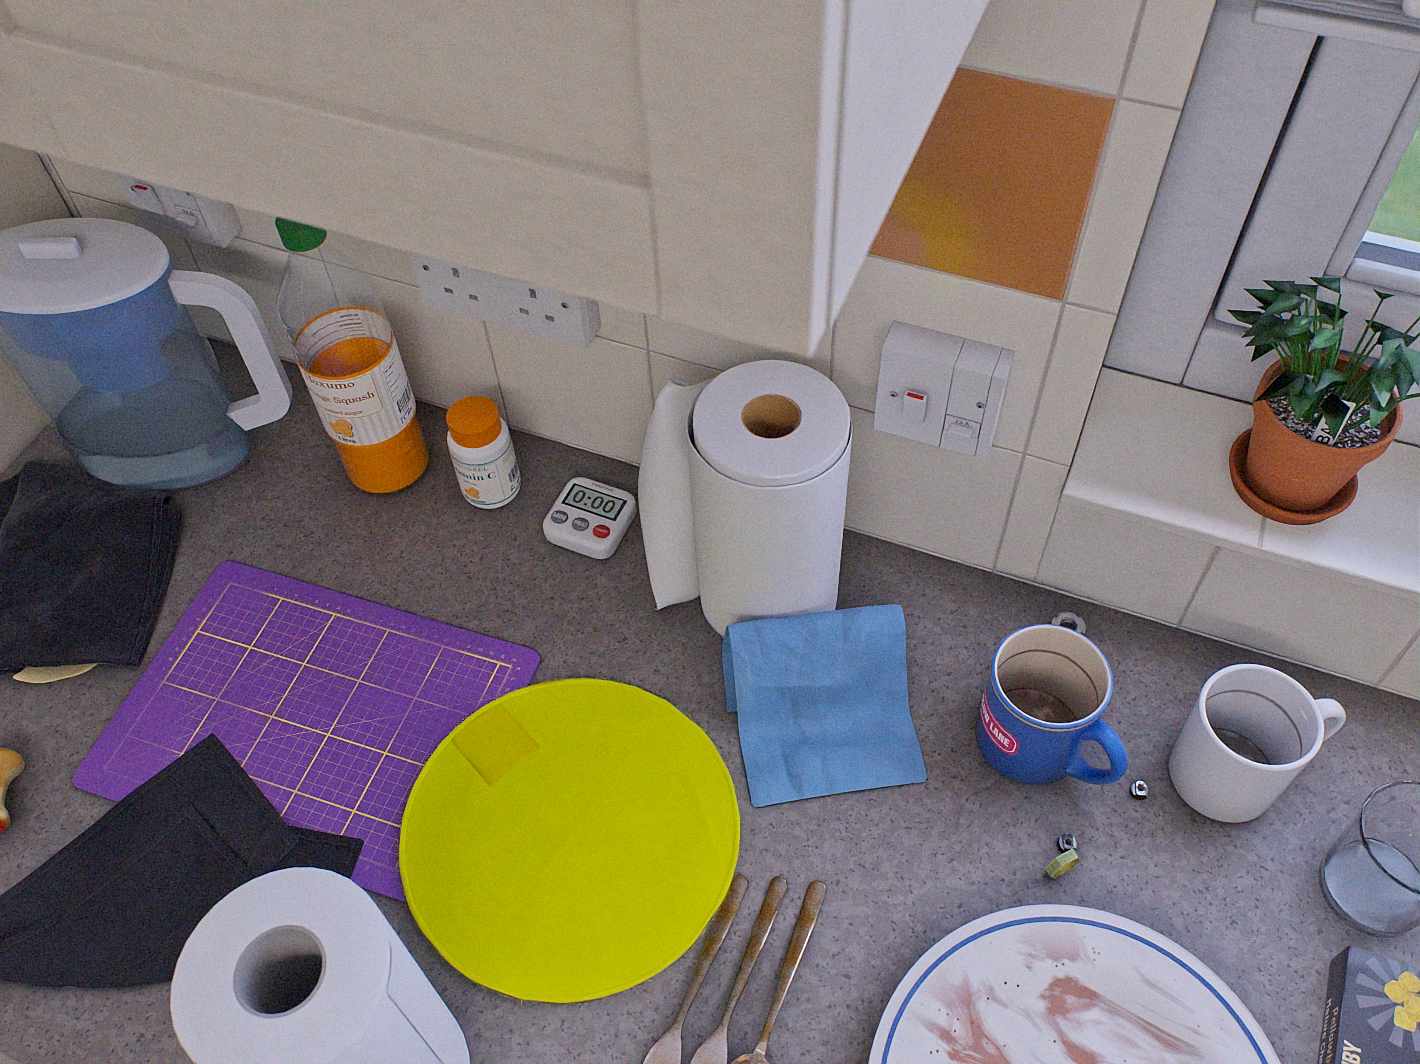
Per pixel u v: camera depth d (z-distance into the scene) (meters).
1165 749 0.957
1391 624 0.925
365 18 0.430
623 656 1.019
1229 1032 0.806
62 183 1.141
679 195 0.426
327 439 1.166
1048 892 0.895
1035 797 0.938
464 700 0.996
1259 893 0.890
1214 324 0.939
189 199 1.040
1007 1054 0.816
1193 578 0.969
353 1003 0.642
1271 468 0.878
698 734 0.973
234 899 0.676
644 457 0.968
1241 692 0.914
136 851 0.930
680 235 0.440
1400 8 0.622
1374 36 0.634
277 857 0.912
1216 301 0.954
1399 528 0.900
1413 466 0.932
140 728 0.990
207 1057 0.628
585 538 1.067
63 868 0.925
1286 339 0.832
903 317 0.876
